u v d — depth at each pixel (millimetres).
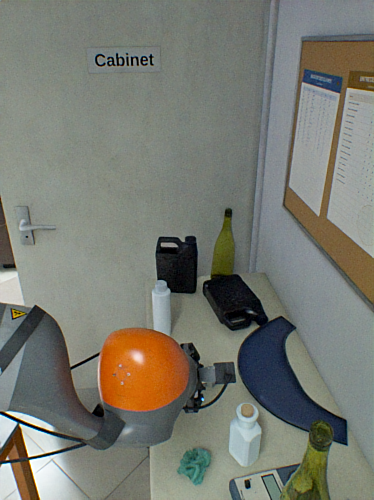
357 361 802
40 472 1656
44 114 1264
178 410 566
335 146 826
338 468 767
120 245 1499
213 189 1443
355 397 817
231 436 774
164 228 1489
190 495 724
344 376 860
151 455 799
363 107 713
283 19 1120
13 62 1190
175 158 1376
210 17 1197
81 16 1158
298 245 1088
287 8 1086
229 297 1176
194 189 1434
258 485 711
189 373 601
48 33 1167
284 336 1106
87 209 1421
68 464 1686
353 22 757
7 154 1305
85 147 1324
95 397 1825
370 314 746
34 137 1292
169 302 1062
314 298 999
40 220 1419
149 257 1536
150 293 1307
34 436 1808
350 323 823
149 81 1257
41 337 502
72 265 1513
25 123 1269
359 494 722
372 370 748
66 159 1335
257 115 1343
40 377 488
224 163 1404
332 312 903
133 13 1170
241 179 1438
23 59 1189
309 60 932
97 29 1177
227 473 760
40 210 1403
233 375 705
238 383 960
